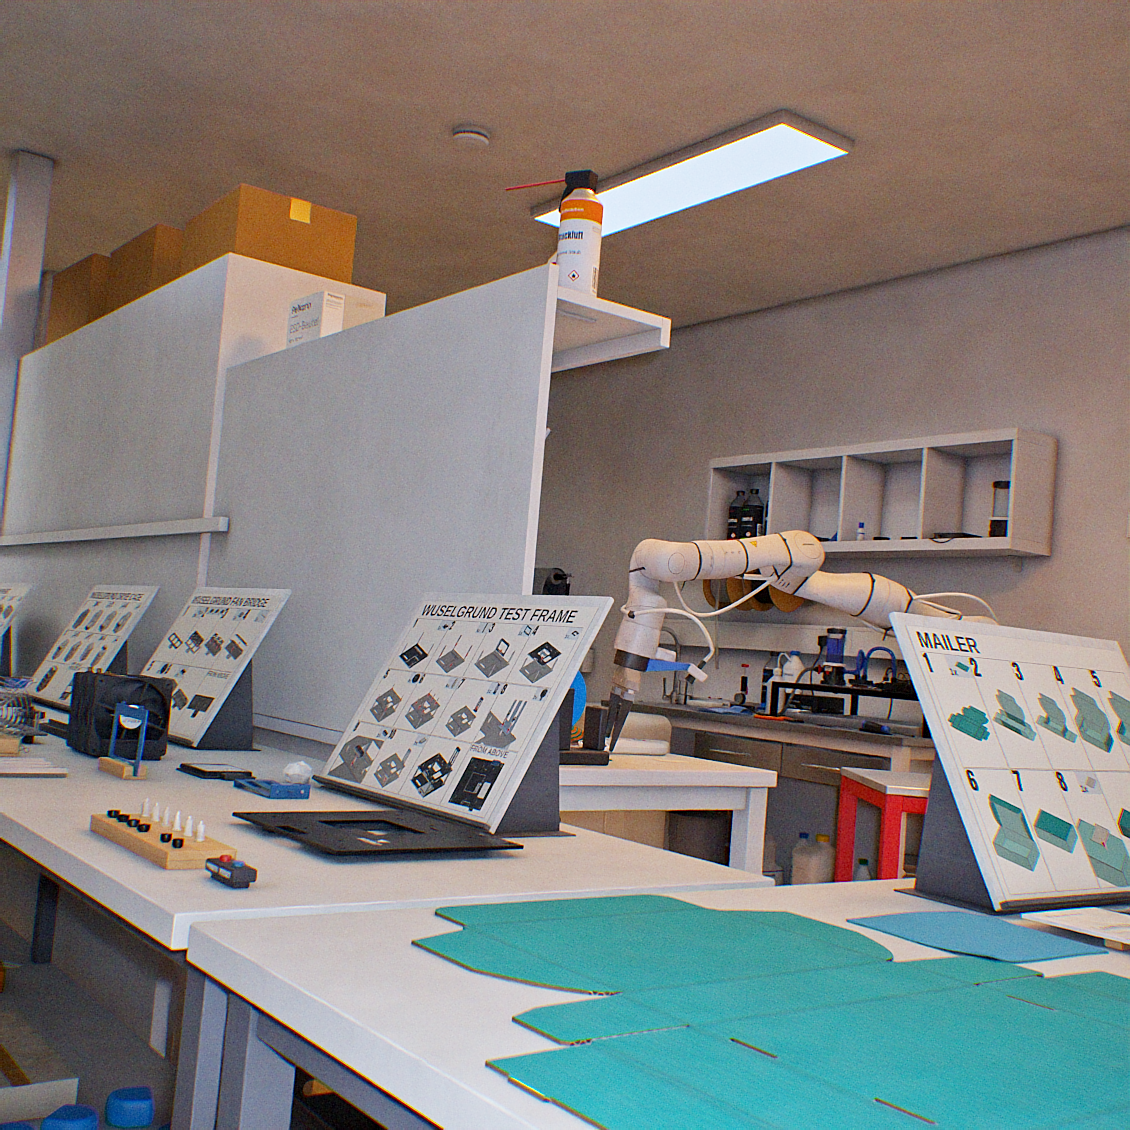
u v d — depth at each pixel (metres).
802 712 4.471
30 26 3.404
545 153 3.965
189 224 3.297
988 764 1.339
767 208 4.280
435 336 2.101
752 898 1.225
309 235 3.099
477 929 0.980
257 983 0.839
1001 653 1.459
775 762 4.229
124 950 2.951
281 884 1.106
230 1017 0.925
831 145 3.647
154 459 3.134
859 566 4.923
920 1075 0.710
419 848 1.276
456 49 3.324
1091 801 1.420
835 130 3.627
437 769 1.618
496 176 4.192
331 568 2.315
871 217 4.286
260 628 2.295
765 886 1.341
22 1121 2.193
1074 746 1.454
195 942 0.927
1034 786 1.369
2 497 4.291
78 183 4.609
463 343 2.028
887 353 4.921
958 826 1.316
